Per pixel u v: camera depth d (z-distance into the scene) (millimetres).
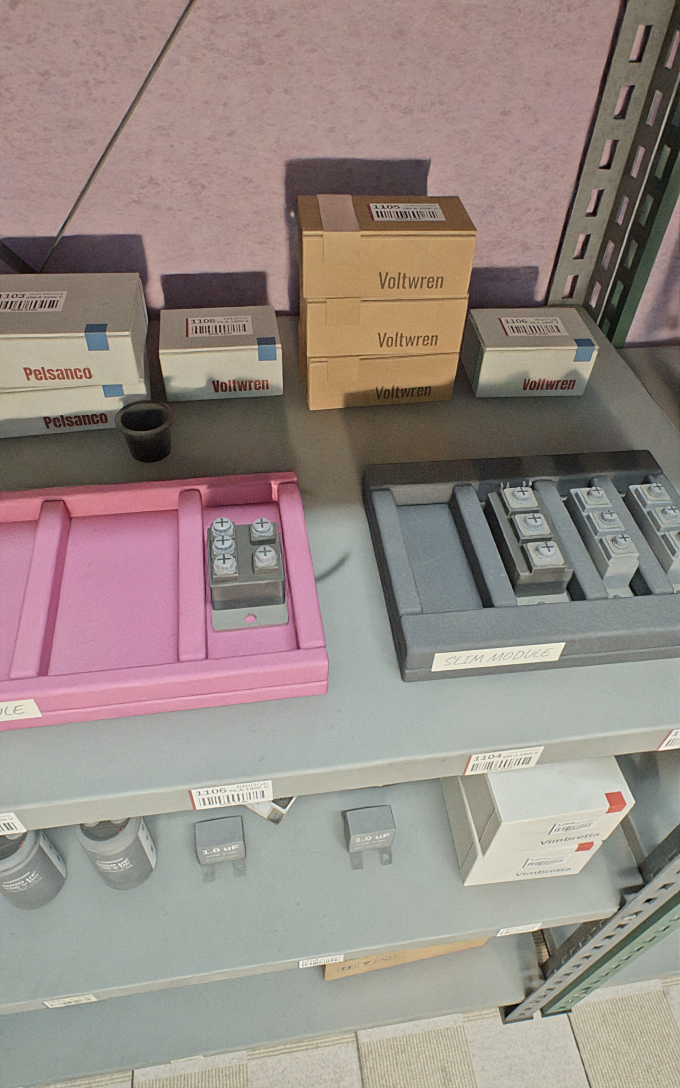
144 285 619
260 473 448
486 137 572
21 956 593
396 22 507
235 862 651
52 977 583
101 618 387
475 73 538
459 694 377
